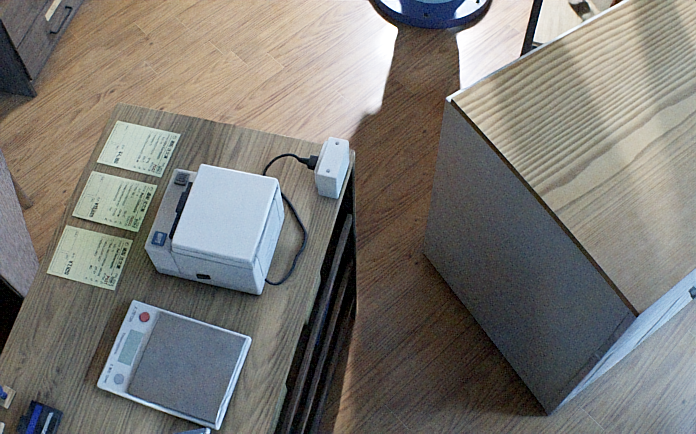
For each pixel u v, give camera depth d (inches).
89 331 51.22
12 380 49.45
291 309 51.76
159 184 56.87
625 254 56.23
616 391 81.78
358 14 109.99
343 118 100.84
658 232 57.05
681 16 68.47
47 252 54.30
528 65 65.42
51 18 102.08
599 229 57.35
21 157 99.53
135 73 105.88
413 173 96.44
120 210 55.80
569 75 64.82
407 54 106.00
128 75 105.75
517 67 65.32
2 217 68.36
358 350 85.36
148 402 47.92
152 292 52.58
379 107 101.58
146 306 51.23
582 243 56.81
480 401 82.00
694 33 67.37
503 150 61.10
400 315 87.27
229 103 102.61
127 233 54.91
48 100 104.20
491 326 83.08
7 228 68.42
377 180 96.07
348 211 65.14
